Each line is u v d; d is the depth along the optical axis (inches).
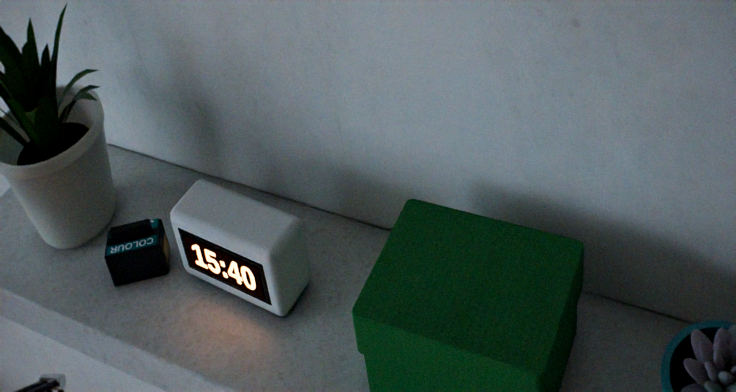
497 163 29.08
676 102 24.68
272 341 30.41
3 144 34.36
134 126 38.14
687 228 26.70
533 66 26.41
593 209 28.10
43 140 33.23
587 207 28.17
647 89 24.92
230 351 30.37
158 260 32.95
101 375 53.22
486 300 25.90
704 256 26.92
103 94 38.04
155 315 32.04
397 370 26.95
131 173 37.96
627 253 28.34
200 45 33.30
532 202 29.21
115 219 36.03
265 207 30.89
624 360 27.80
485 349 24.69
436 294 26.33
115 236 32.70
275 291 30.08
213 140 35.92
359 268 32.18
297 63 31.25
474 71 27.59
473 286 26.34
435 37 27.65
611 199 27.54
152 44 34.66
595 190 27.67
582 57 25.42
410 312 26.00
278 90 32.46
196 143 36.58
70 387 56.53
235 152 35.61
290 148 33.82
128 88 36.93
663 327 28.45
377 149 31.51
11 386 61.62
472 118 28.61
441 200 31.25
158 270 33.19
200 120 35.66
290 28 30.53
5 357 59.36
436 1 26.92
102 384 53.83
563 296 25.58
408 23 27.89
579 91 26.06
